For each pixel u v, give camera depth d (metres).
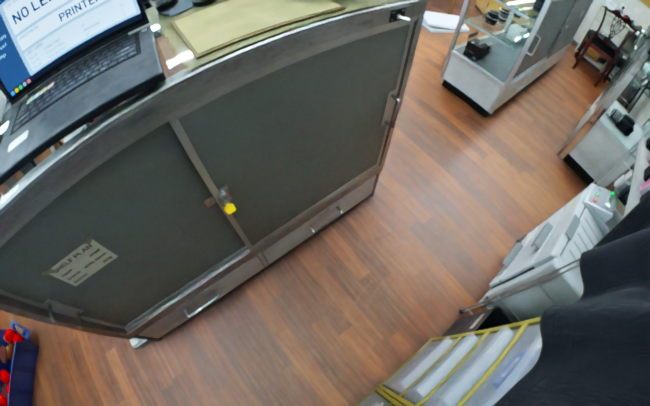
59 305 0.480
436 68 1.895
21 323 0.901
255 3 0.477
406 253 1.195
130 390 0.851
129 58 0.370
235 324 1.033
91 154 0.328
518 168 1.447
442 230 1.250
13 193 0.268
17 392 0.640
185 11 0.494
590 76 2.189
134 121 0.349
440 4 2.627
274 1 0.480
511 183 1.392
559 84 1.982
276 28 0.426
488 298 0.917
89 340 0.931
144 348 0.950
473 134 1.562
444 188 1.364
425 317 1.057
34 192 0.284
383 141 0.977
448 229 1.252
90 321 0.607
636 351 0.146
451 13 2.451
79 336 0.932
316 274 1.146
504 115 1.674
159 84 0.367
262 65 0.434
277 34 0.429
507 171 1.433
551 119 1.703
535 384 0.242
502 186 1.380
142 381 0.879
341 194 1.073
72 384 0.811
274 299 1.090
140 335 0.827
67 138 0.508
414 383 0.668
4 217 0.257
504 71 1.457
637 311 0.162
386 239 1.226
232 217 0.721
